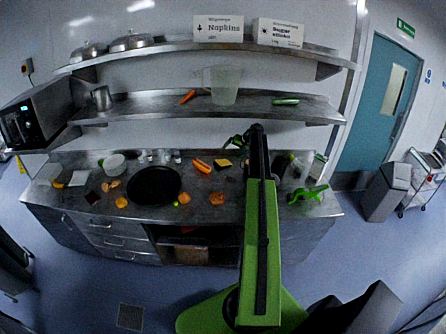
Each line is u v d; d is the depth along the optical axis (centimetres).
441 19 52.6
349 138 183.0
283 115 93.5
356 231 184.2
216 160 132.3
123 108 98.3
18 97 74.4
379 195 173.1
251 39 86.5
